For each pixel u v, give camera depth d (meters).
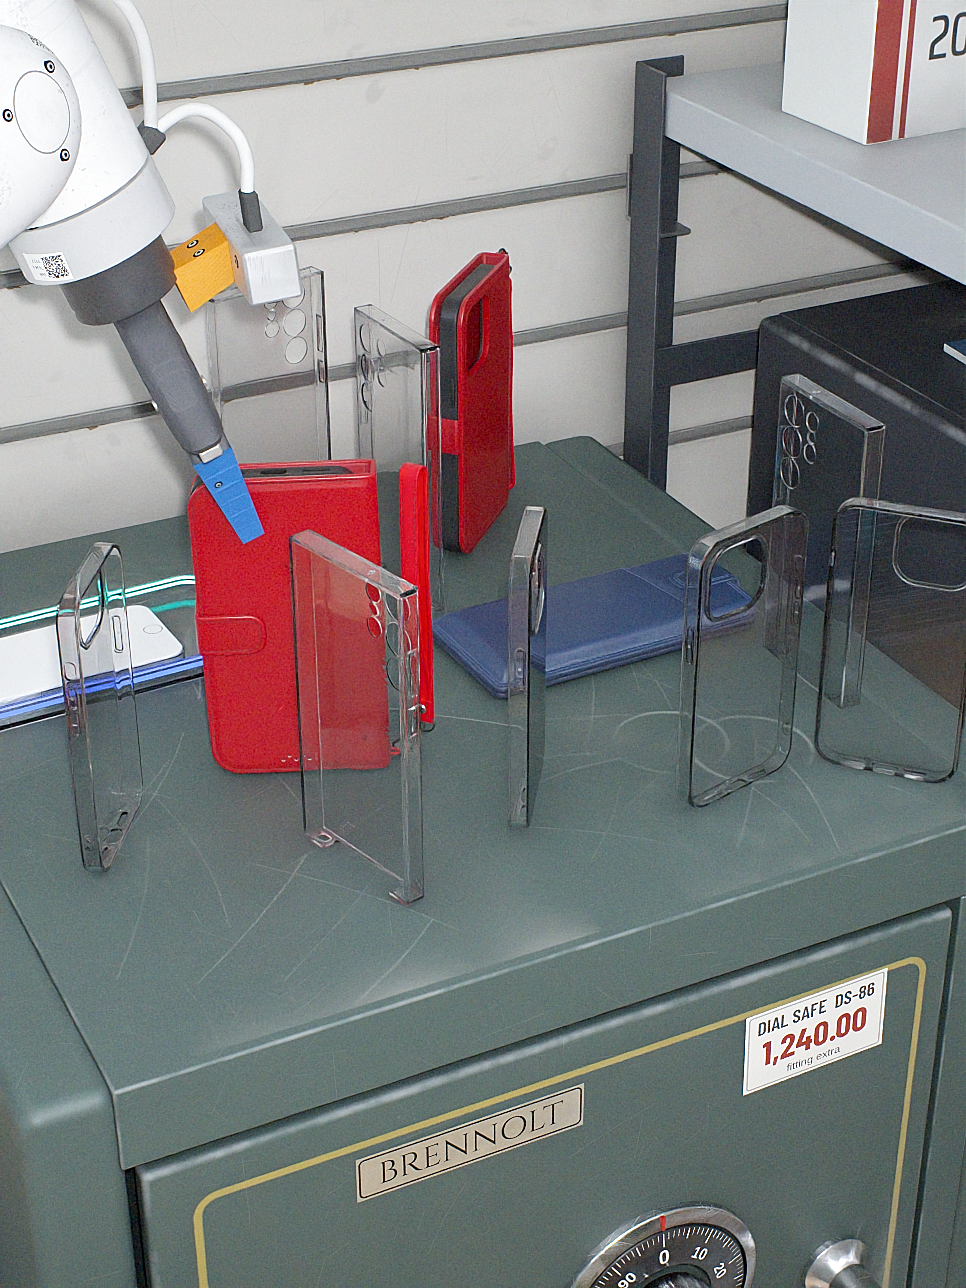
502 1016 1.012
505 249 1.469
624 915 1.036
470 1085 1.022
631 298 1.502
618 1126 1.082
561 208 1.474
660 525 1.400
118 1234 0.965
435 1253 1.063
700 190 1.518
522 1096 1.041
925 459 1.313
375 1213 1.032
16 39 0.844
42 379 1.360
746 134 1.335
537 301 1.498
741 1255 1.159
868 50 1.275
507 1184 1.064
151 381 0.970
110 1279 0.974
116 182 0.951
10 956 1.010
